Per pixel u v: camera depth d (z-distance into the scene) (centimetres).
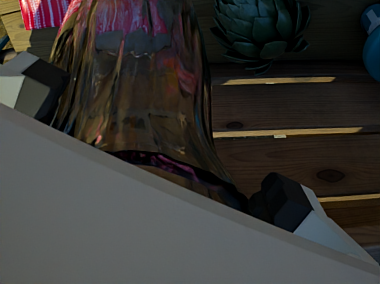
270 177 11.1
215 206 5.6
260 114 52.1
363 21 49.8
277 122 50.7
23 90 8.0
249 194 43.6
